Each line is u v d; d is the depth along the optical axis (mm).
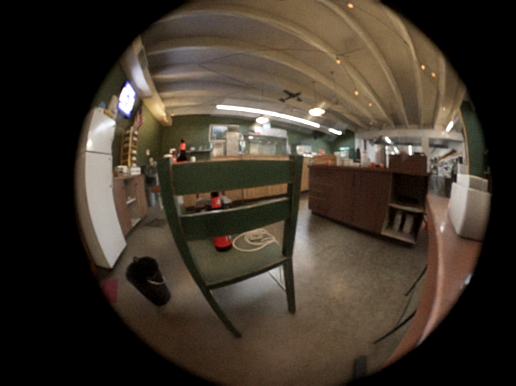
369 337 202
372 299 467
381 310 350
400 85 1705
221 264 401
